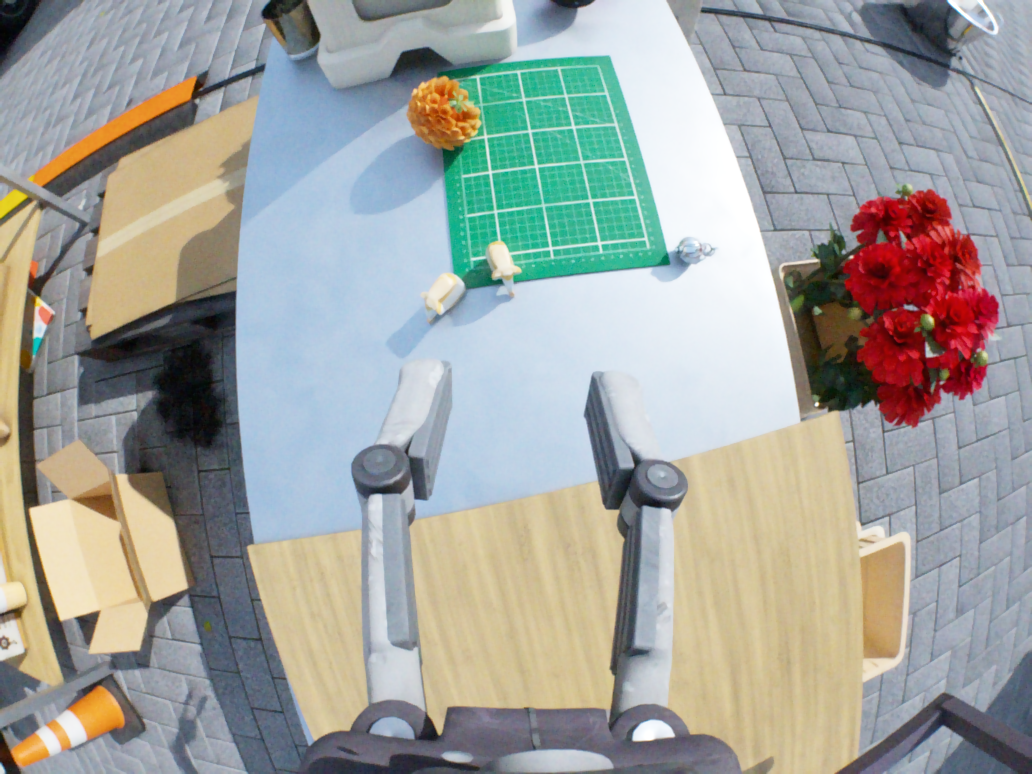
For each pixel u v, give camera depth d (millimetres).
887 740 253
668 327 437
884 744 251
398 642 58
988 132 1046
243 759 855
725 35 1070
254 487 425
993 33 820
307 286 448
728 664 386
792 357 647
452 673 391
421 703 55
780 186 1005
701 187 454
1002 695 798
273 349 441
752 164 1017
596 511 408
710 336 435
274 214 459
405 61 481
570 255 444
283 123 475
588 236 446
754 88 1043
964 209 1001
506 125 463
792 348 643
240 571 920
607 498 99
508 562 404
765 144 1020
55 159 1035
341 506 422
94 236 902
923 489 909
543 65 473
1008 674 811
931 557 885
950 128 1040
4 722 398
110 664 863
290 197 461
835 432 411
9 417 747
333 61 428
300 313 445
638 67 475
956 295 401
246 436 431
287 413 433
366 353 439
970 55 1103
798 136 1023
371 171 462
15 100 1199
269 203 461
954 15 873
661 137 462
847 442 934
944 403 933
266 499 424
